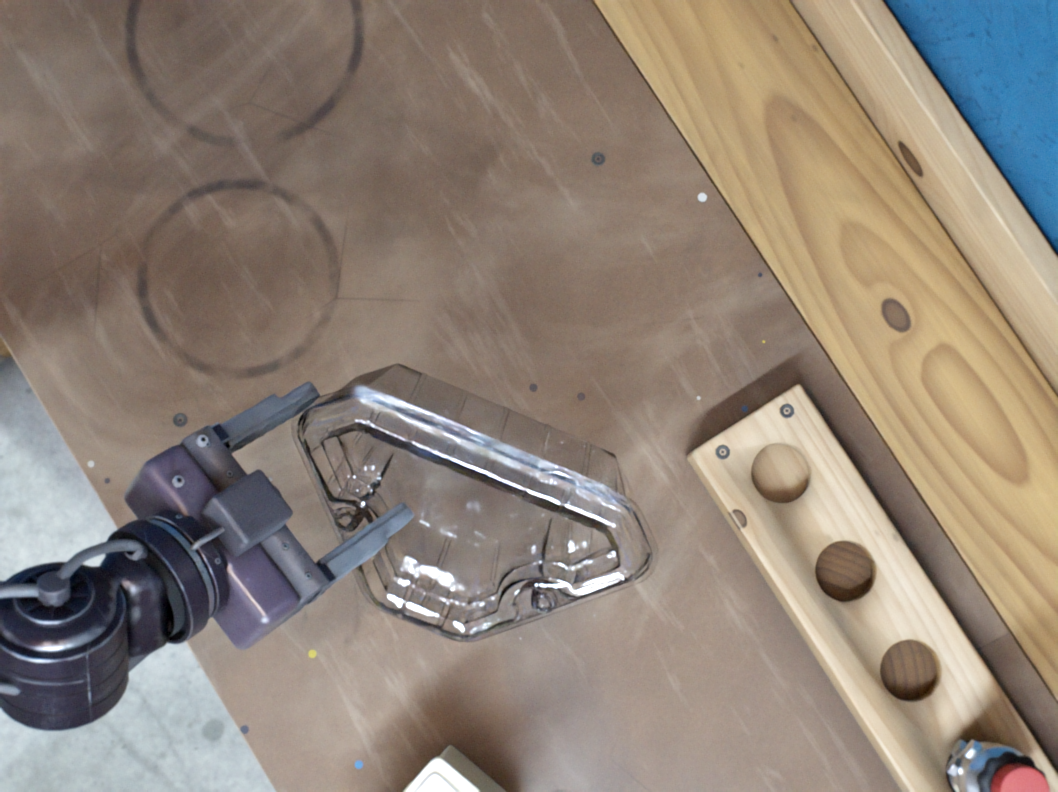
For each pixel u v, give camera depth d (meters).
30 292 1.088
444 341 1.084
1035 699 1.056
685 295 1.087
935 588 1.064
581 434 1.076
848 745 1.053
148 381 1.081
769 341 1.083
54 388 1.081
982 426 1.077
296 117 1.101
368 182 1.096
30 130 1.101
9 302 1.087
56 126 1.101
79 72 1.105
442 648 1.061
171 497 0.821
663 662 1.059
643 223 1.093
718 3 1.110
